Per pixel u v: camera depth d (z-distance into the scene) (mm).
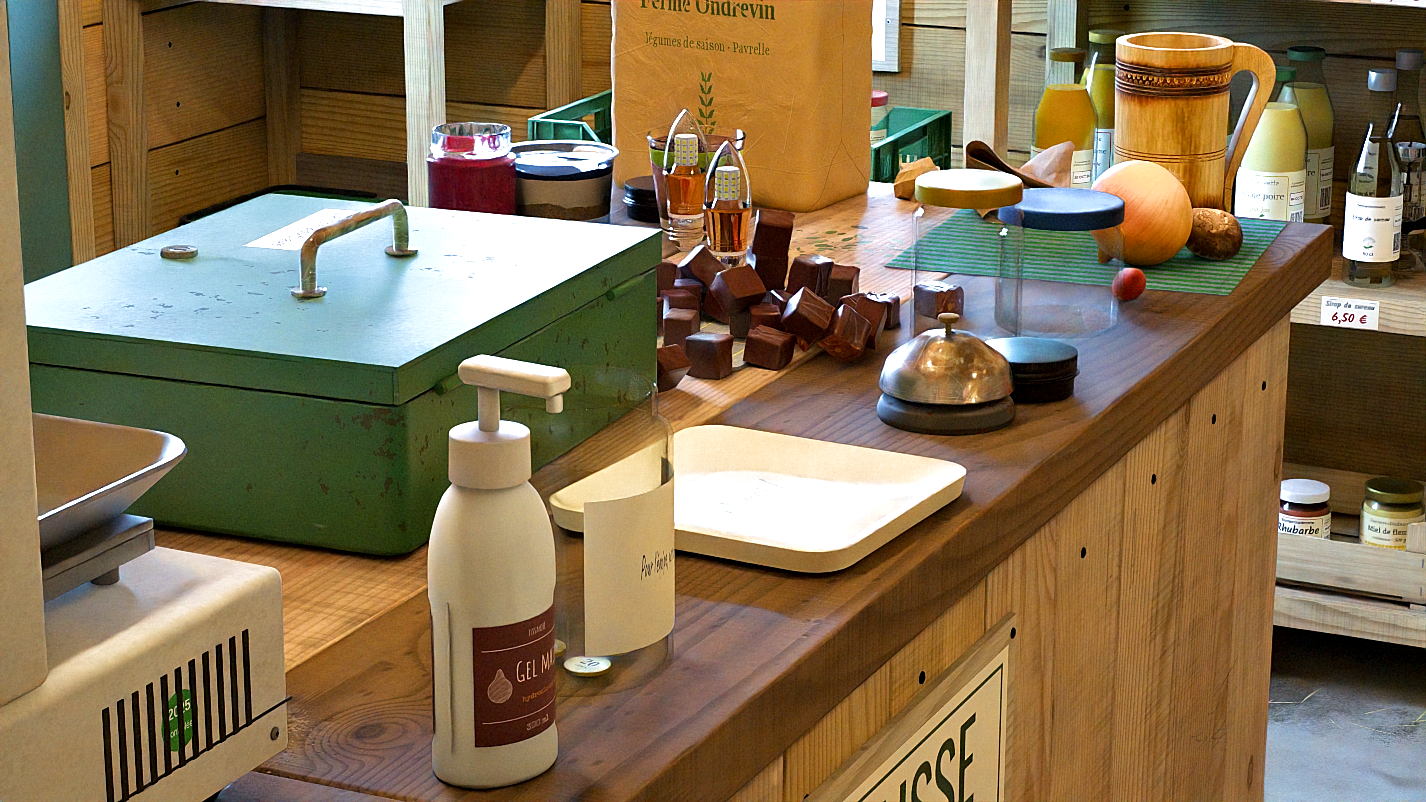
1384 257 3656
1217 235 2200
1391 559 3714
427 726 1340
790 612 1485
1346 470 4083
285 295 1662
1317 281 2308
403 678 1397
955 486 1644
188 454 1580
